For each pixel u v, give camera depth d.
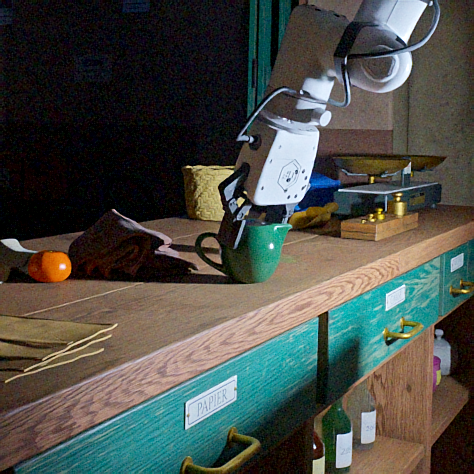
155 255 1.098
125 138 7.733
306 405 1.019
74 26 8.018
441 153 2.401
